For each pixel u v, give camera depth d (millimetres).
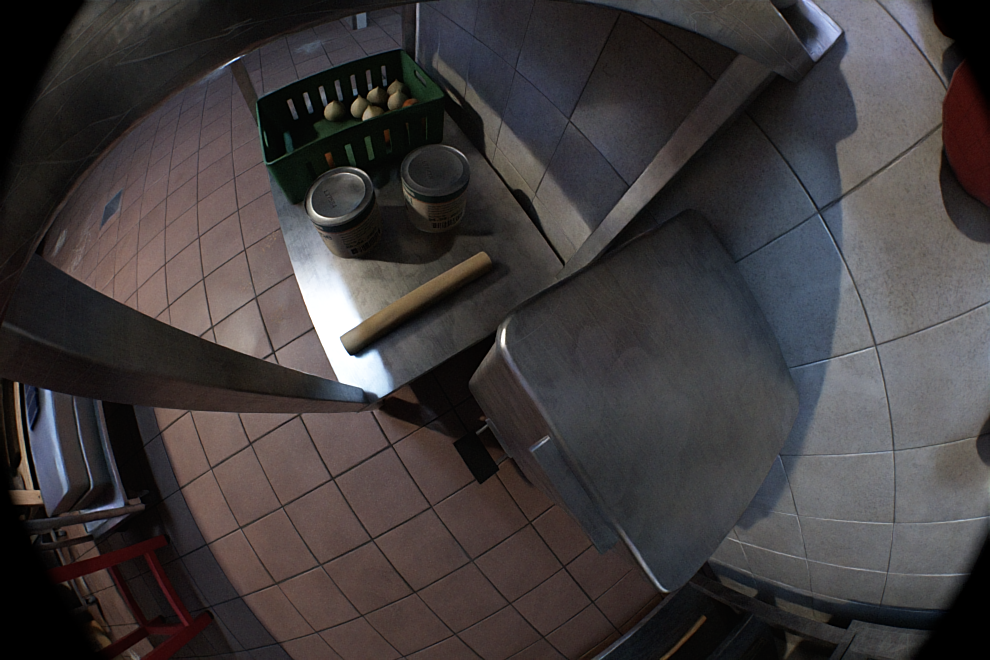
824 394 306
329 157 650
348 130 583
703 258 344
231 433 635
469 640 603
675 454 260
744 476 270
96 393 52
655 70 324
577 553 755
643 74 343
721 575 747
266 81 1016
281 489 633
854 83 111
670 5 58
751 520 540
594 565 750
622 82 381
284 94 604
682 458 261
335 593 572
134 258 638
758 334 334
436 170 610
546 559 733
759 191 300
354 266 663
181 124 838
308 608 527
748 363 315
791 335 340
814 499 347
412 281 683
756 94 208
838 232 220
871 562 182
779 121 224
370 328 587
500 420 566
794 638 378
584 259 625
